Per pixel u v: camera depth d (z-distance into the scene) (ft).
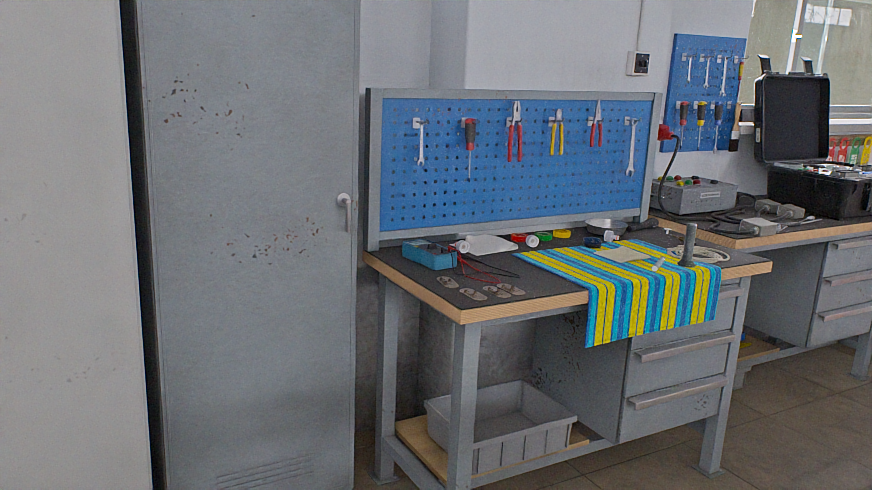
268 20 5.868
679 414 7.833
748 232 8.649
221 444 6.607
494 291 6.227
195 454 6.505
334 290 6.786
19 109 4.687
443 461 7.298
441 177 7.595
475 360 6.191
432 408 7.558
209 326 6.269
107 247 5.166
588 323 6.531
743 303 7.876
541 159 8.194
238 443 6.690
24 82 4.663
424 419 8.114
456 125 7.527
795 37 12.022
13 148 4.725
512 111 7.701
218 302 6.255
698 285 7.178
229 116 5.906
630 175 8.732
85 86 4.842
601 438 7.995
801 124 11.290
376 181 7.193
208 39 5.677
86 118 4.893
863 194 9.879
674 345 7.408
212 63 5.737
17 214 4.832
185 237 5.975
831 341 10.519
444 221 7.753
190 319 6.170
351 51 6.282
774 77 10.805
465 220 7.885
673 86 10.067
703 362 7.813
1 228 4.806
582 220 8.716
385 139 7.163
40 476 5.335
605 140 8.600
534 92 7.893
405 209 7.476
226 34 5.734
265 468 6.899
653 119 8.857
